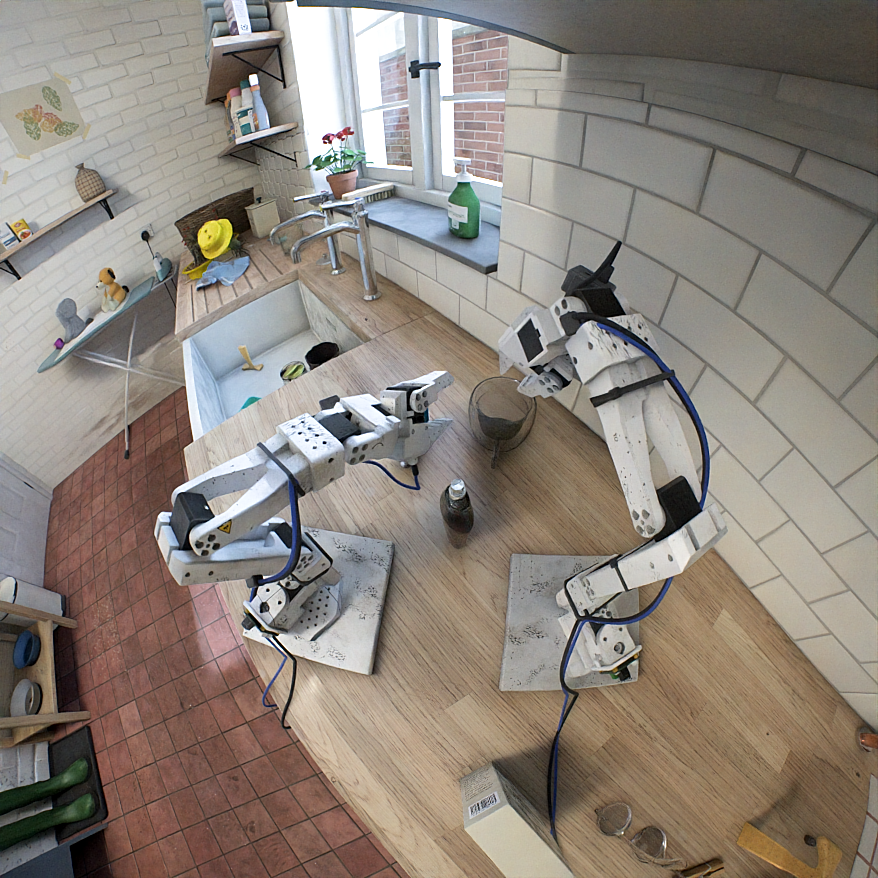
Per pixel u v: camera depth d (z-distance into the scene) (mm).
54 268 858
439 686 323
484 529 446
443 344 675
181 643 1004
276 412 580
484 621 372
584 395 514
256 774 698
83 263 981
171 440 1706
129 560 1210
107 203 890
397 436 295
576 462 504
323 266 948
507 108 294
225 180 1307
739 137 132
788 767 158
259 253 1118
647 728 254
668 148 193
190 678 911
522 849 120
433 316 737
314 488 240
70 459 1489
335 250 839
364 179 941
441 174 694
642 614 225
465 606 384
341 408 292
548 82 231
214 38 399
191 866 390
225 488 216
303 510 465
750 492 305
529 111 277
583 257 375
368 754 263
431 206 748
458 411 569
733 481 326
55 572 1064
